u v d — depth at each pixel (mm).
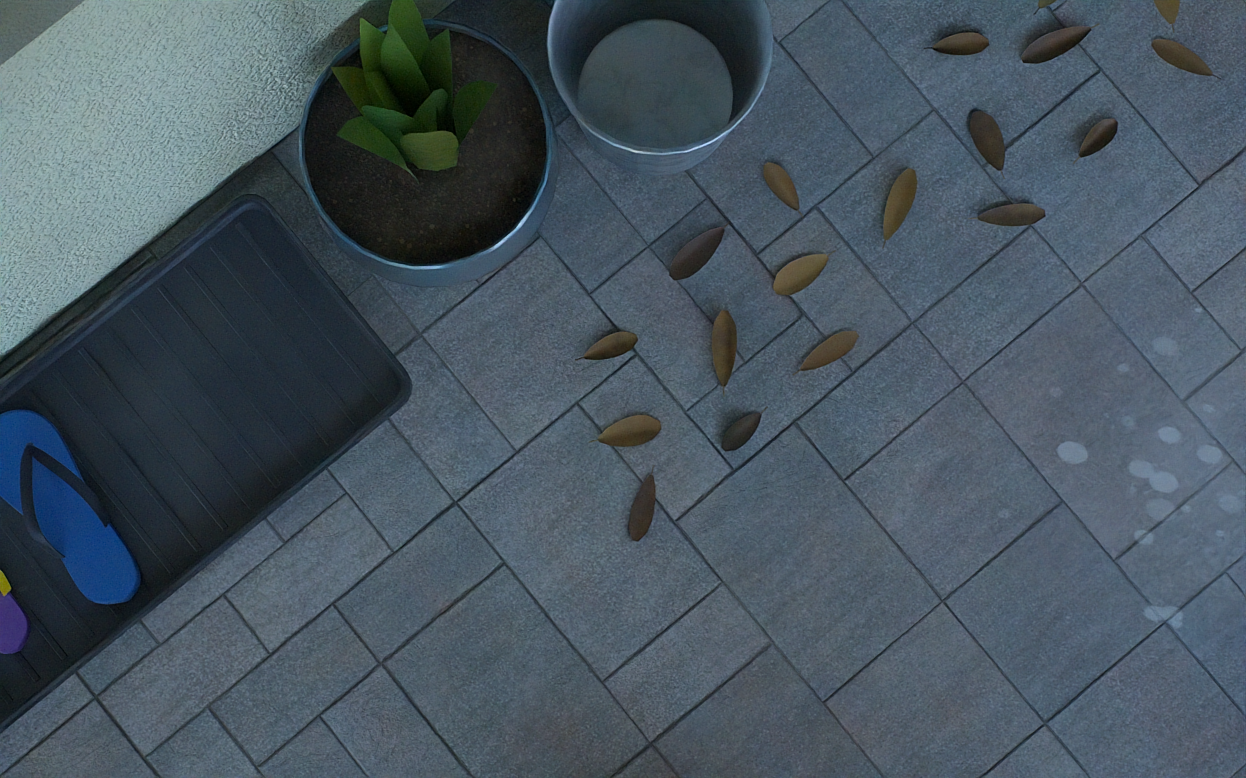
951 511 3043
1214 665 3024
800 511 3042
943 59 3108
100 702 3014
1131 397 3061
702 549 3036
